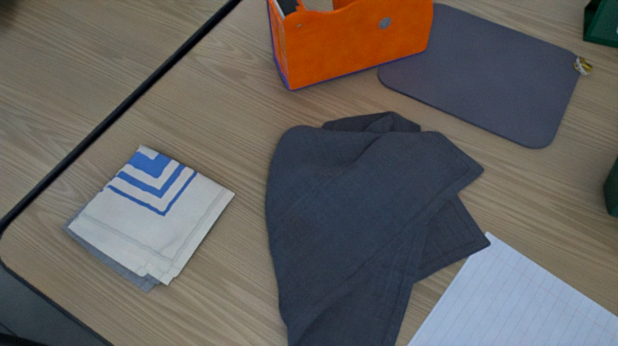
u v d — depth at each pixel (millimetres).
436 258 420
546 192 458
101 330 388
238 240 431
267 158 479
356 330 384
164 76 539
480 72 538
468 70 540
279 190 440
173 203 442
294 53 481
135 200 444
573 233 435
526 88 525
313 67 506
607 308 398
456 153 479
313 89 529
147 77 539
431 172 454
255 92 526
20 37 575
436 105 512
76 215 442
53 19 592
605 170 471
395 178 428
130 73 542
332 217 430
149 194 447
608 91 527
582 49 563
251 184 463
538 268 416
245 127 500
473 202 452
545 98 517
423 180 442
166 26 584
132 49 563
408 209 418
